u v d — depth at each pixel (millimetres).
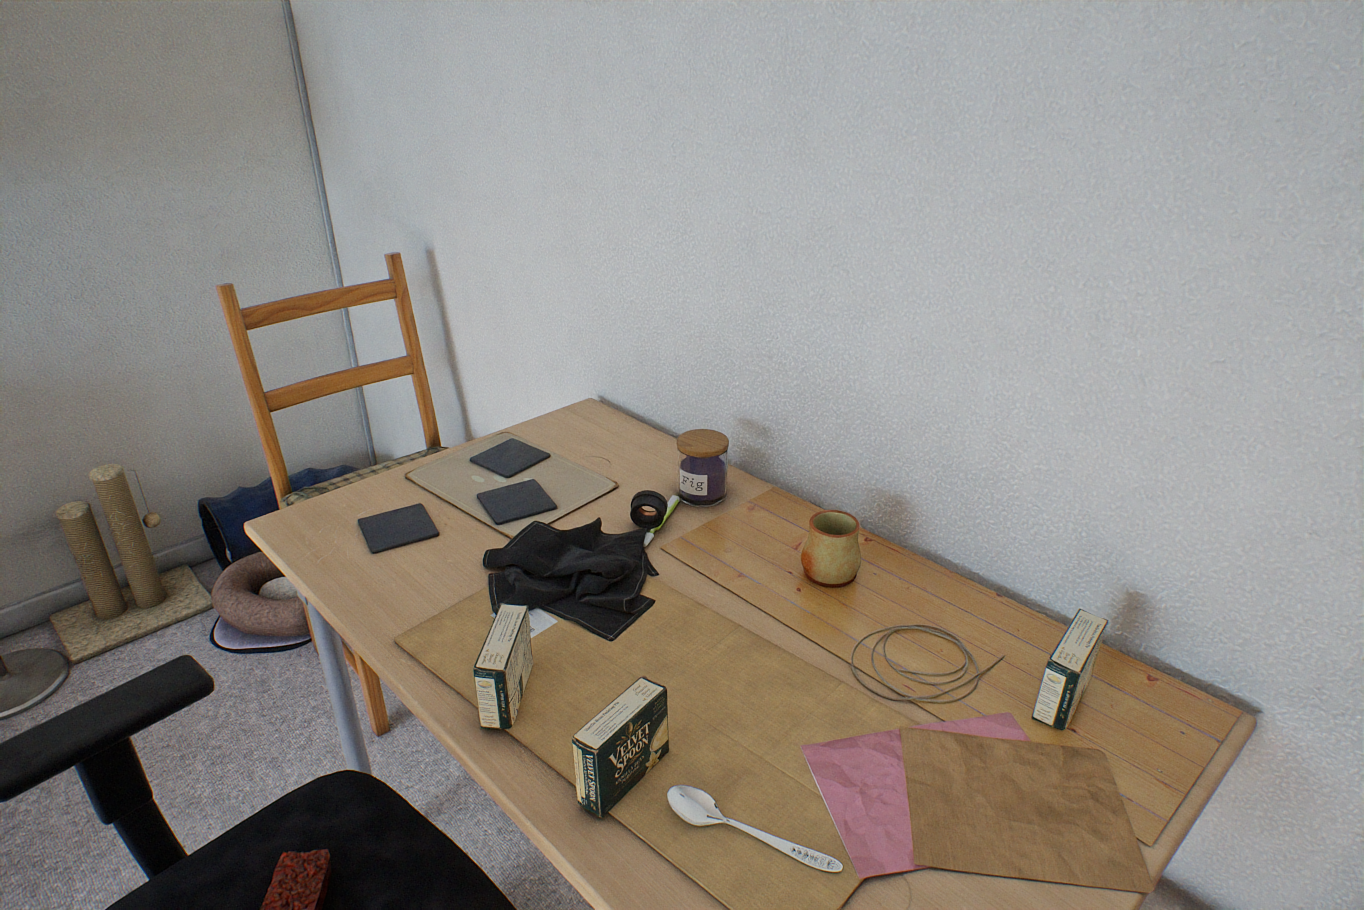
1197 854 1125
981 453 1165
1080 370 1029
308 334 2551
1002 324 1082
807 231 1256
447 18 1735
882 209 1154
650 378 1635
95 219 2099
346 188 2328
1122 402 1005
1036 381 1074
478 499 1402
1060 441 1077
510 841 1714
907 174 1110
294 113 2322
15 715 2014
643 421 1696
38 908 1593
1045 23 934
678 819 862
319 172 2401
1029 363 1073
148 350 2275
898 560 1254
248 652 2196
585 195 1599
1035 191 999
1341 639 919
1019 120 987
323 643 1425
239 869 1140
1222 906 1123
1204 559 996
